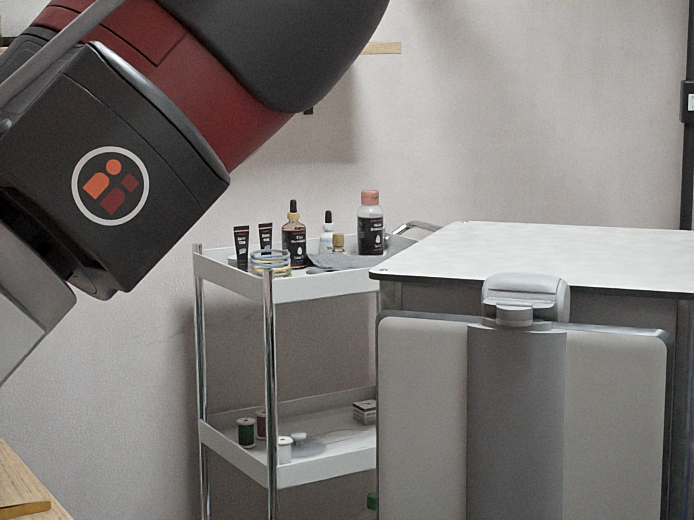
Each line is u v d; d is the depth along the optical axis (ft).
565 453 4.536
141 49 1.226
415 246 5.588
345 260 7.197
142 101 1.136
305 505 8.181
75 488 7.317
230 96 1.271
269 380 6.428
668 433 4.406
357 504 8.399
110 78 1.134
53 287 1.235
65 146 1.114
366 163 7.994
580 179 8.955
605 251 5.408
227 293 7.627
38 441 7.151
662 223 9.453
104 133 1.124
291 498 8.115
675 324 4.632
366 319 8.191
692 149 8.433
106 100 1.129
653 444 4.411
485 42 8.324
